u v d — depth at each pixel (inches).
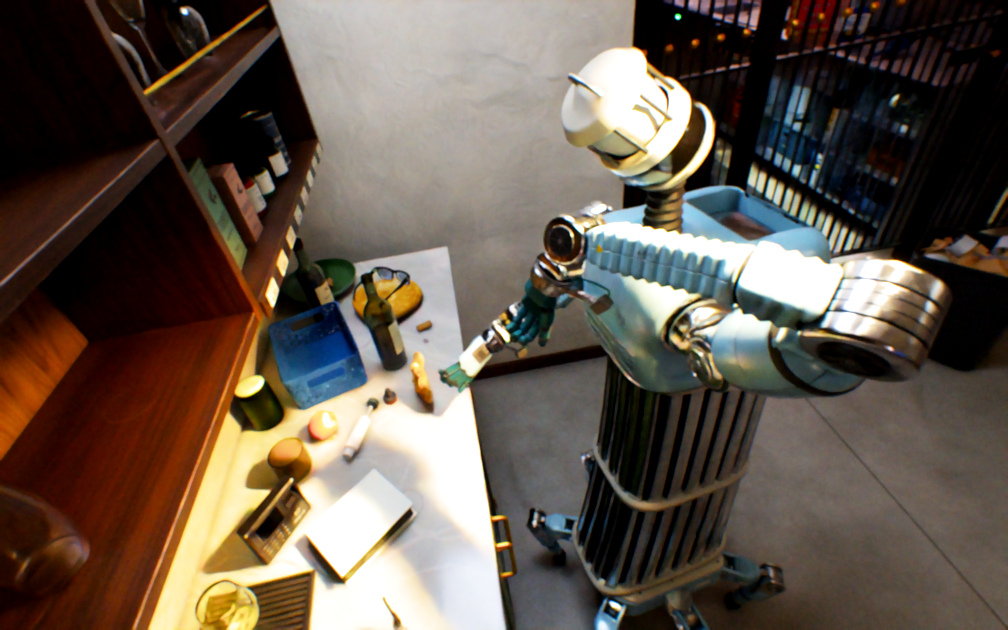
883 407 84.02
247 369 54.29
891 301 17.87
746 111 83.84
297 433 49.42
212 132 58.14
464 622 34.47
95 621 19.51
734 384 27.00
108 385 30.14
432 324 59.59
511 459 85.47
